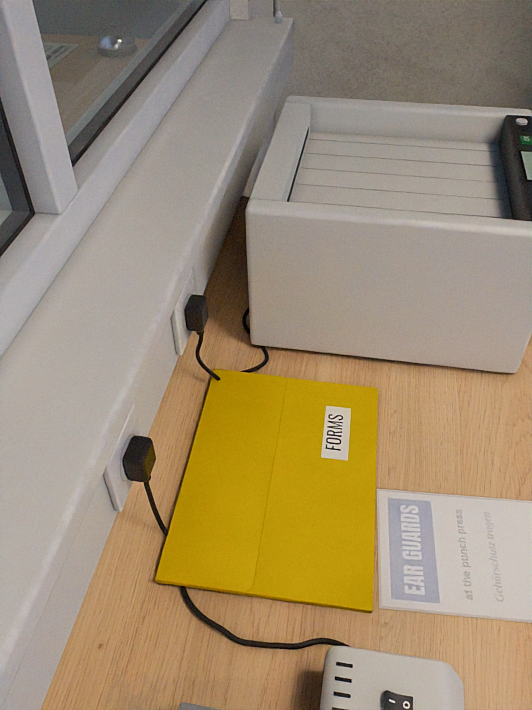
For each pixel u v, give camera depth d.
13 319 0.598
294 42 1.585
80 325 0.620
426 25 1.508
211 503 0.780
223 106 0.983
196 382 0.946
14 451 0.511
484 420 0.886
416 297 0.872
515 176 0.895
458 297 0.860
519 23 1.471
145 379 0.734
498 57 1.528
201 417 0.877
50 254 0.655
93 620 0.692
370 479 0.810
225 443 0.846
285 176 0.885
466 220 0.795
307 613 0.695
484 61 1.539
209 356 0.985
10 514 0.469
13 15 0.544
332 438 0.856
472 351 0.920
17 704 0.507
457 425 0.881
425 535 0.759
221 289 1.104
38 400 0.550
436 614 0.692
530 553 0.740
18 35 0.554
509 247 0.795
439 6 1.476
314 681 0.645
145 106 0.873
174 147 0.887
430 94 1.614
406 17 1.503
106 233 0.735
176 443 0.864
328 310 0.915
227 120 0.947
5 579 0.433
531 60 1.520
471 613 0.691
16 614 0.416
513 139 0.953
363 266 0.852
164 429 0.882
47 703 0.633
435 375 0.950
